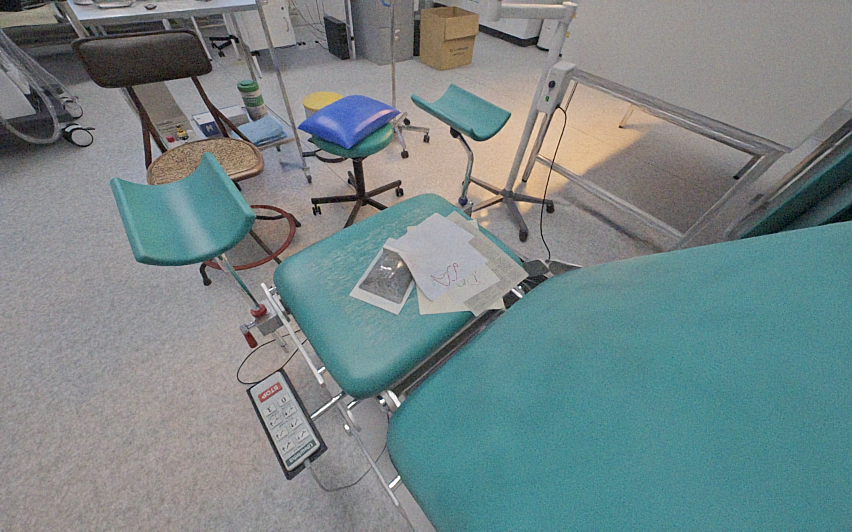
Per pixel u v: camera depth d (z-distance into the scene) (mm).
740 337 288
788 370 237
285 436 571
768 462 192
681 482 207
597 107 2939
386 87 2921
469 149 884
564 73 1205
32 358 1125
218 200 552
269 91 2700
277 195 1804
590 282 583
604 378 331
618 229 1805
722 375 262
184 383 1103
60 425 996
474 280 769
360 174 1542
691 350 304
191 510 884
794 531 161
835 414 197
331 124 1219
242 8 1215
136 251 437
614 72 1358
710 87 1148
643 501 208
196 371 1133
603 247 1698
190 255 482
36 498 879
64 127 1878
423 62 3435
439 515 291
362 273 762
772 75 1022
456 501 289
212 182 574
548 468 269
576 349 406
